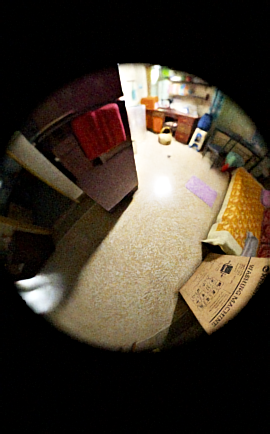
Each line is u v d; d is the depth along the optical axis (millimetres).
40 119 133
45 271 965
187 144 1783
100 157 513
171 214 1149
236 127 791
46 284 857
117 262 990
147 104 1528
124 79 940
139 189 1364
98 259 1024
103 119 300
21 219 1062
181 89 812
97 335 493
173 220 1114
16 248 478
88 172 525
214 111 812
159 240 1041
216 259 660
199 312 326
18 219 978
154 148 1785
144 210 1220
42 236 1043
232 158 962
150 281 855
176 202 1206
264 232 449
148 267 928
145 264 947
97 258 1030
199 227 1023
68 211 1395
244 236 560
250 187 754
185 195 1231
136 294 801
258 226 539
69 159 368
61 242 1171
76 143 336
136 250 1028
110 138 419
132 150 668
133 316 664
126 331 549
